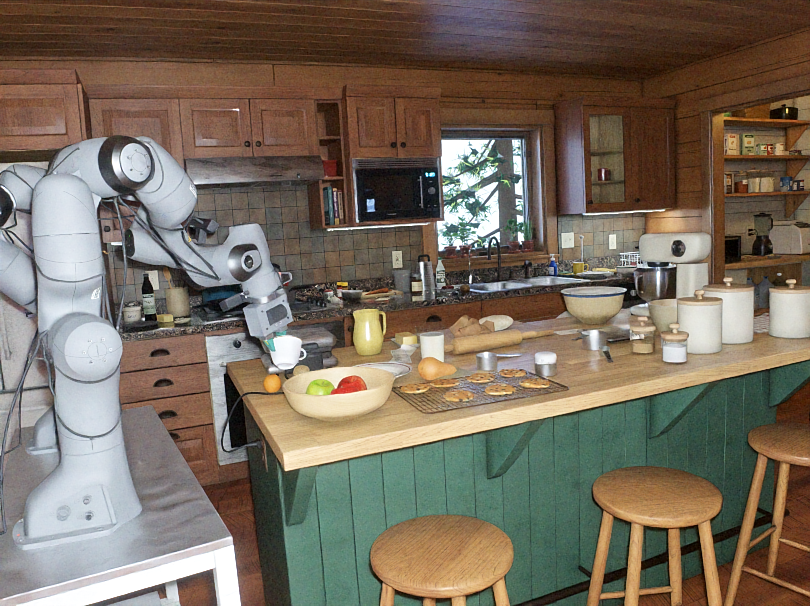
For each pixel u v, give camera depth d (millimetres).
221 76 3702
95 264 1065
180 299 3550
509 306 3897
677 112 4607
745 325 1949
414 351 2172
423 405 1469
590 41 3780
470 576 1270
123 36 3126
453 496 1805
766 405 2295
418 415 1443
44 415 1542
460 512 1819
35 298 1489
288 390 1476
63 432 1064
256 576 2442
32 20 2776
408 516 1755
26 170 1433
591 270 4859
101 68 3449
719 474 2231
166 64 3578
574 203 4499
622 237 4961
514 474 1879
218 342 3221
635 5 3135
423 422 1390
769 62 3856
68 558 979
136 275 3622
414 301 3623
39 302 1066
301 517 1571
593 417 1975
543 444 1910
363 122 3635
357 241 4120
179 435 3210
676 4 3138
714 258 4455
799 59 3666
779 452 1791
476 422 1414
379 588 1742
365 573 1720
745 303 1940
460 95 4312
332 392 1425
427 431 1368
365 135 3645
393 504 1733
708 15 3336
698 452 2176
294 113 3560
